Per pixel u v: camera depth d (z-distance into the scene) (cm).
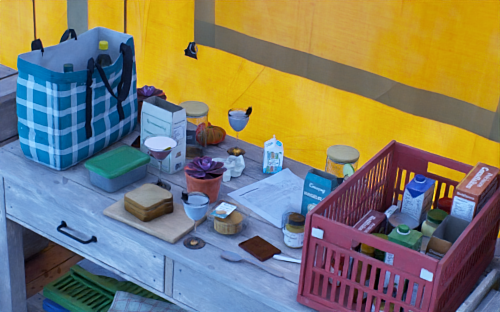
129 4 326.9
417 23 260.4
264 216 266.4
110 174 267.8
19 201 284.1
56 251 392.5
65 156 279.6
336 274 220.5
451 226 231.3
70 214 270.9
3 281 306.0
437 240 219.4
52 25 355.4
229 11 299.9
